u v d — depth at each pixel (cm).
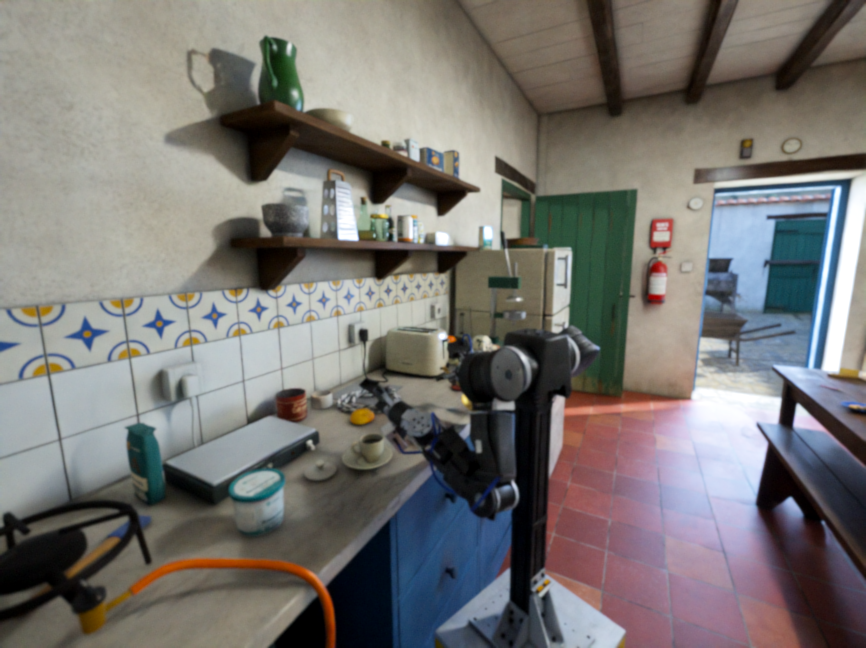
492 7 227.4
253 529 69.3
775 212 877.0
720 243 933.5
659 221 359.8
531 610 90.2
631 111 362.0
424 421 82.5
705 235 348.3
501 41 263.7
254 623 53.3
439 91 209.9
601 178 382.0
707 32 233.4
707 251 374.4
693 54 281.5
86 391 81.2
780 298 890.5
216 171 103.6
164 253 93.6
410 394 141.9
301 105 107.1
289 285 127.2
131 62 85.0
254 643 51.2
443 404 132.1
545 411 85.0
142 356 90.3
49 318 75.3
